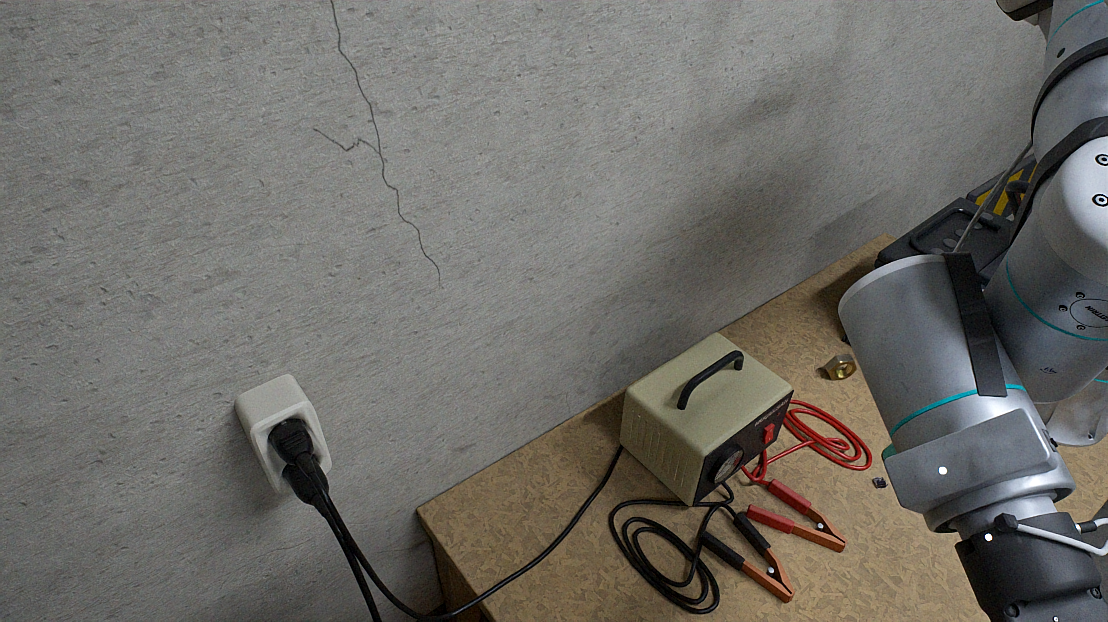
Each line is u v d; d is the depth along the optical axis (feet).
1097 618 1.446
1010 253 1.619
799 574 2.881
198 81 1.619
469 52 2.017
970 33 3.858
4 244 1.552
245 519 2.504
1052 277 1.454
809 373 3.703
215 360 2.066
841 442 3.343
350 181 2.014
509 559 2.922
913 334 1.690
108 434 1.979
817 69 3.134
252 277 1.991
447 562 3.192
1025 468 1.417
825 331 3.936
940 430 1.590
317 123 1.856
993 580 1.478
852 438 3.368
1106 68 1.544
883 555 2.944
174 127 1.642
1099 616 1.448
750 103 2.969
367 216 2.116
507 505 3.109
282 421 2.155
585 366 3.318
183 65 1.581
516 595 2.808
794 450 3.309
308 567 2.880
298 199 1.945
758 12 2.680
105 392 1.904
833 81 3.269
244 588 2.708
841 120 3.511
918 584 2.849
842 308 1.892
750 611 2.767
